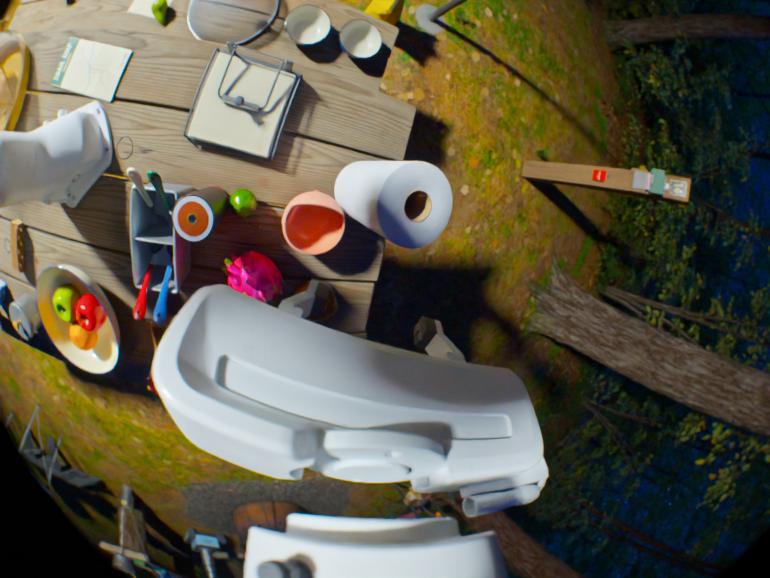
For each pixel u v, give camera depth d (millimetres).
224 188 392
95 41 135
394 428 86
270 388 77
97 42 140
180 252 307
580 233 2979
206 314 83
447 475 76
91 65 148
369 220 367
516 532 1980
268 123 394
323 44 680
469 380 128
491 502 67
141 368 470
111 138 229
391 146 565
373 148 543
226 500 972
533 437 99
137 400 663
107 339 239
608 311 2057
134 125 257
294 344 100
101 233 241
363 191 372
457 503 2787
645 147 4668
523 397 128
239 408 56
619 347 1763
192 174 350
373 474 72
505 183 1926
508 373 145
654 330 1634
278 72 365
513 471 79
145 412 686
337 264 550
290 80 396
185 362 58
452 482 72
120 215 268
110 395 533
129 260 287
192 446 868
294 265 497
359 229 564
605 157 3056
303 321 115
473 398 116
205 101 318
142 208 261
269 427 54
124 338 275
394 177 332
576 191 2684
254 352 85
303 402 79
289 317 112
